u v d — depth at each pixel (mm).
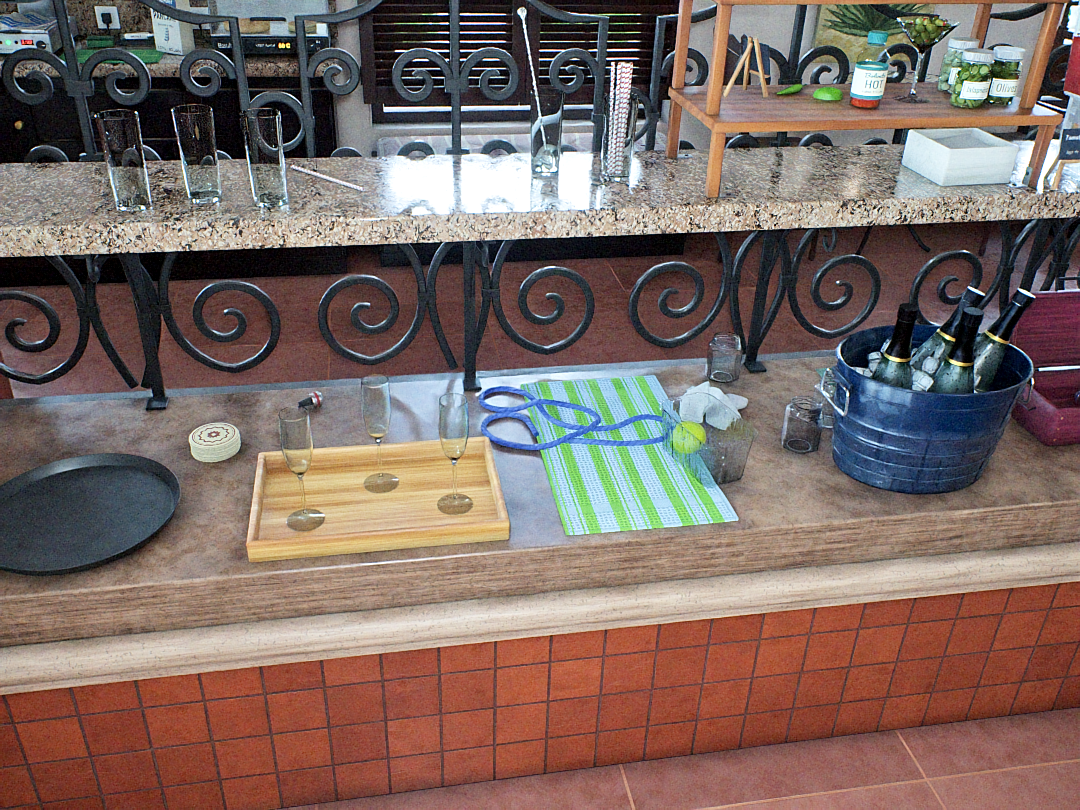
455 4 1807
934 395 1697
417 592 1667
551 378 2191
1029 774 2028
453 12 1814
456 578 1667
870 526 1774
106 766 1770
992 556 1848
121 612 1580
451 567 1653
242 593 1603
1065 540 1882
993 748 2083
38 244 1529
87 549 1625
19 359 3464
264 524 1689
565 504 1772
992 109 1789
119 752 1758
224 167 1810
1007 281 2334
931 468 1796
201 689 1718
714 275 4314
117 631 1597
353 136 4412
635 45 4399
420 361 3534
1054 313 2095
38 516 1699
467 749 1915
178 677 1695
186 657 1599
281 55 3800
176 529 1684
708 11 1894
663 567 1737
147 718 1729
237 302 3931
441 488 1796
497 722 1892
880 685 2036
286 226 1583
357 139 4422
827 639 1937
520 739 1928
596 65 1908
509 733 1913
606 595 1722
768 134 4753
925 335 1948
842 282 2257
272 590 1611
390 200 1675
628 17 4329
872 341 1933
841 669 1989
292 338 3666
